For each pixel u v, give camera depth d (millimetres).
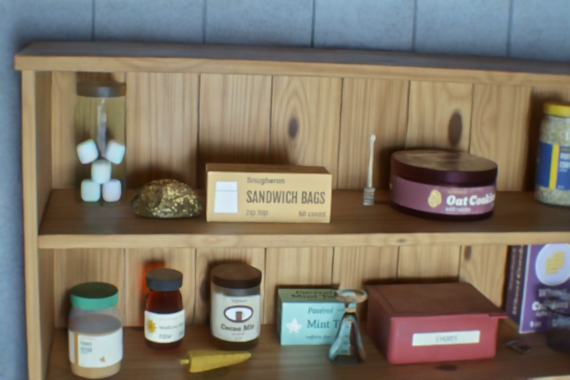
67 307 1514
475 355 1460
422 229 1329
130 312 1538
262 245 1261
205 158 1509
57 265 1495
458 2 1553
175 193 1332
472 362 1457
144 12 1450
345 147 1554
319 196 1326
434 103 1570
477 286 1662
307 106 1525
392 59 1349
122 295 1529
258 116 1512
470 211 1383
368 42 1535
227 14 1478
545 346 1535
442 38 1560
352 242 1287
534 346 1534
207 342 1491
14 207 1472
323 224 1329
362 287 1615
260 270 1491
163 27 1461
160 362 1400
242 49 1384
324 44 1521
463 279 1653
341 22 1519
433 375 1401
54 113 1442
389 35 1540
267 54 1304
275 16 1494
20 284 1501
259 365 1411
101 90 1314
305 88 1518
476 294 1532
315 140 1540
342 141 1550
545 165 1522
